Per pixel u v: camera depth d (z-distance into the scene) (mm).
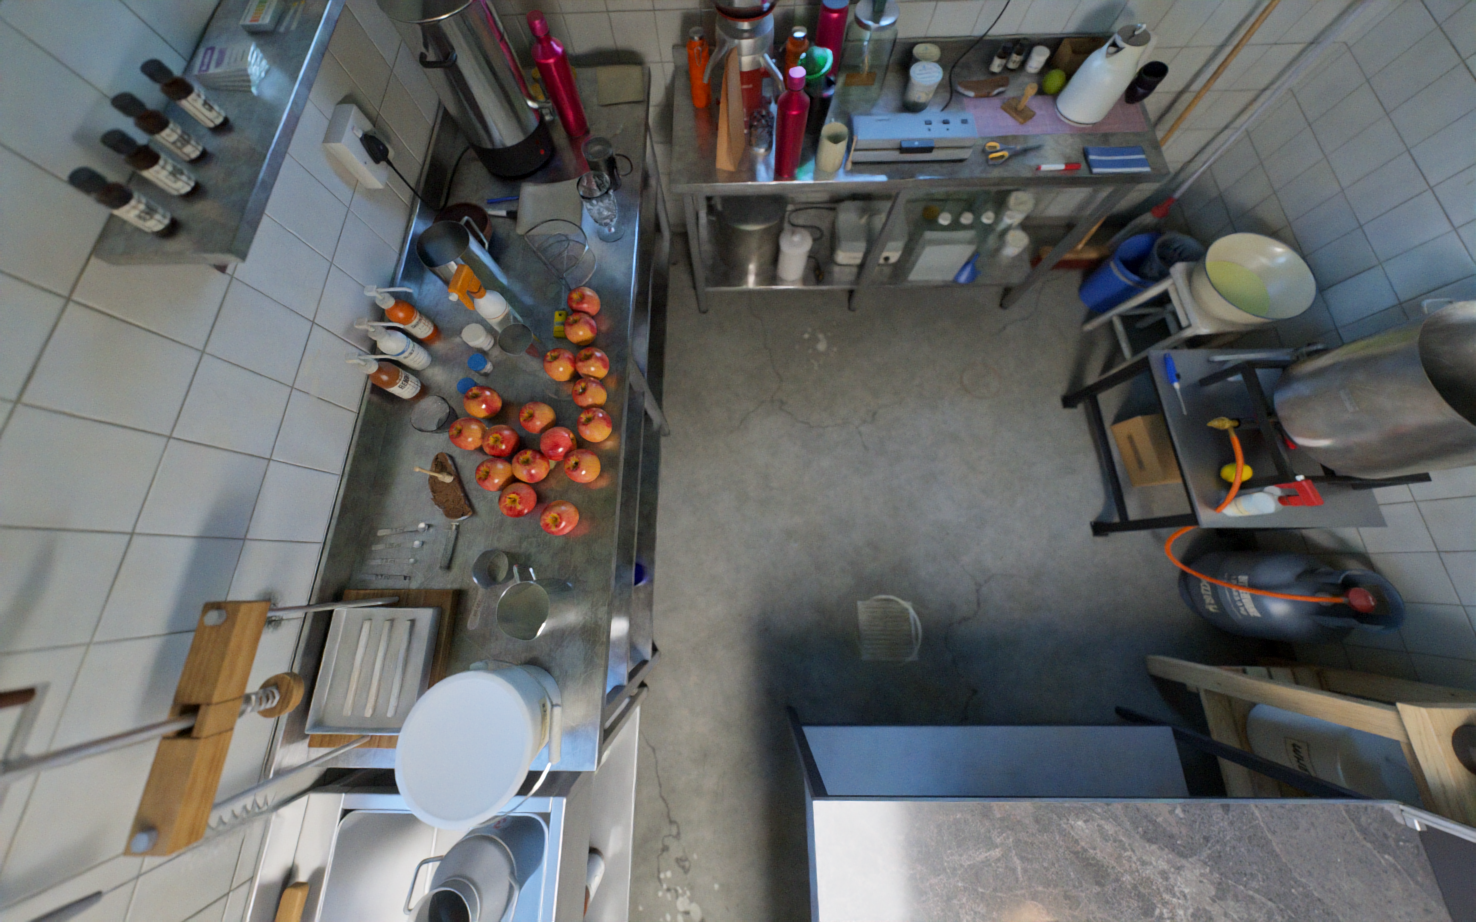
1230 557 1593
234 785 771
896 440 1958
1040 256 2131
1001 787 1384
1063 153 1390
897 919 913
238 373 781
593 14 1411
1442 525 1281
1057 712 1636
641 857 1544
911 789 1389
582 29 1450
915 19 1421
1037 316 2118
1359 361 1144
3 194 532
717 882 1517
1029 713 1637
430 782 690
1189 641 1692
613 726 1265
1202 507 1400
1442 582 1281
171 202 626
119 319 632
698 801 1587
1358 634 1456
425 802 683
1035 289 2161
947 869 935
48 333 566
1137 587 1753
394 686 867
